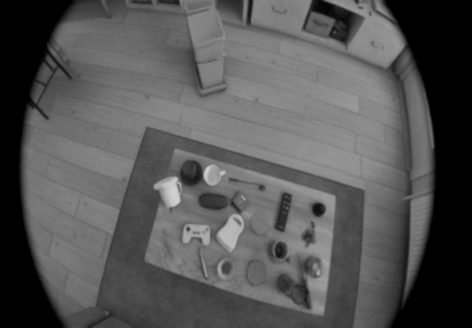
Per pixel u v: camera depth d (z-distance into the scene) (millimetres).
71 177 1500
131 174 1504
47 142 1581
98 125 1619
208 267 946
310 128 1622
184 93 1697
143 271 1329
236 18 1884
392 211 1447
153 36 1871
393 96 1731
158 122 1625
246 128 1616
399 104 1710
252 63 1784
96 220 1417
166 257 956
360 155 1570
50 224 1398
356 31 1584
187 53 1810
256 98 1689
